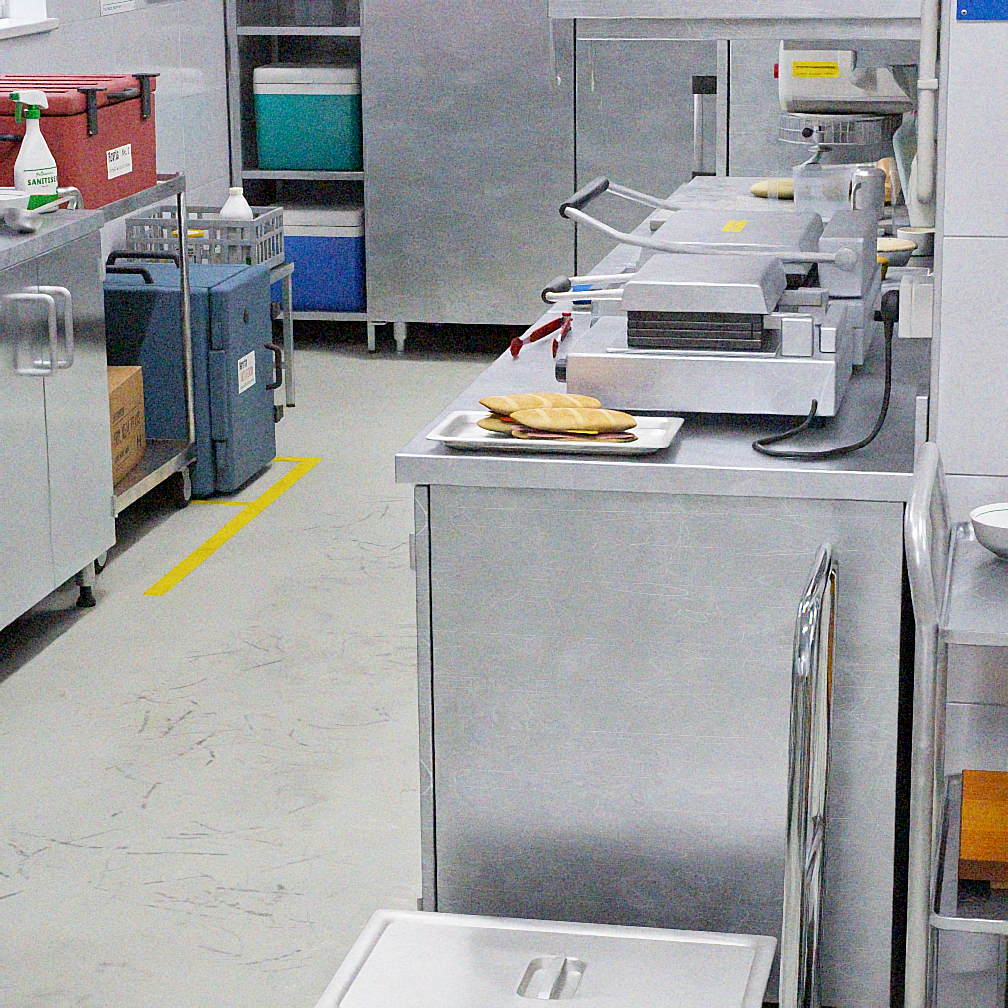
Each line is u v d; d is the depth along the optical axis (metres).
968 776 3.212
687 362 3.578
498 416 3.544
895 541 3.355
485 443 3.457
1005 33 3.146
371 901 4.284
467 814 3.568
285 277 7.964
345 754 4.978
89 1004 3.914
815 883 3.318
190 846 4.528
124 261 7.873
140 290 6.794
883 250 4.881
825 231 4.004
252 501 6.910
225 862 4.455
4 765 4.939
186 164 8.411
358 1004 3.170
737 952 3.306
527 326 9.371
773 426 3.592
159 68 8.117
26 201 5.570
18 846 4.537
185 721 5.176
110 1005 3.910
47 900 4.303
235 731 5.115
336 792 4.779
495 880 3.583
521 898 3.582
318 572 6.228
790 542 3.383
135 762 4.948
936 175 3.204
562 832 3.546
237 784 4.825
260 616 5.877
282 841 4.546
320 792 4.780
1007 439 3.265
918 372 3.945
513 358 4.087
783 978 2.973
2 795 4.783
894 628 3.384
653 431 3.551
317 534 6.572
